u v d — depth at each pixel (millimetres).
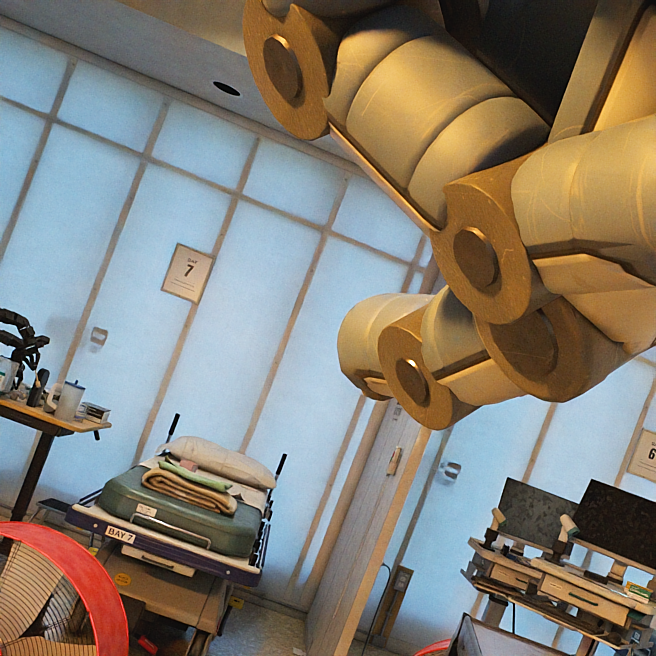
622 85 85
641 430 6249
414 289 6021
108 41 5348
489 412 6123
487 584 5012
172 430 5777
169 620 4365
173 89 5777
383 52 103
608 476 6240
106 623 2432
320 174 5913
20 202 5708
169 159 5800
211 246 5858
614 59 84
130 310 5822
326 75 105
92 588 2434
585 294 105
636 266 84
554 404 6168
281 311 5930
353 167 5931
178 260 5830
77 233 5760
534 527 5224
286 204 5898
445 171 99
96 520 3692
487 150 97
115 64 5729
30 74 5679
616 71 85
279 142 5873
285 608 6026
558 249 90
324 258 5944
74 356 5796
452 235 102
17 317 4183
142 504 3808
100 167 5755
